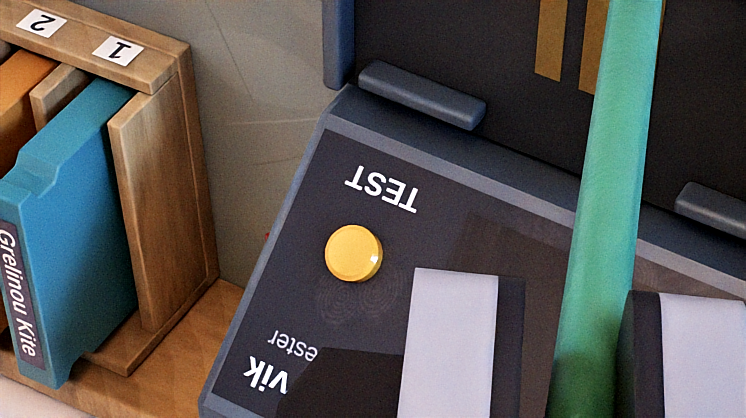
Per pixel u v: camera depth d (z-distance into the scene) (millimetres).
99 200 662
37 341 666
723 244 558
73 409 734
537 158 579
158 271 693
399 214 584
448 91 576
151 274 689
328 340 585
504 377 108
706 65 522
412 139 589
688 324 112
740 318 113
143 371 703
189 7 649
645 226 563
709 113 532
